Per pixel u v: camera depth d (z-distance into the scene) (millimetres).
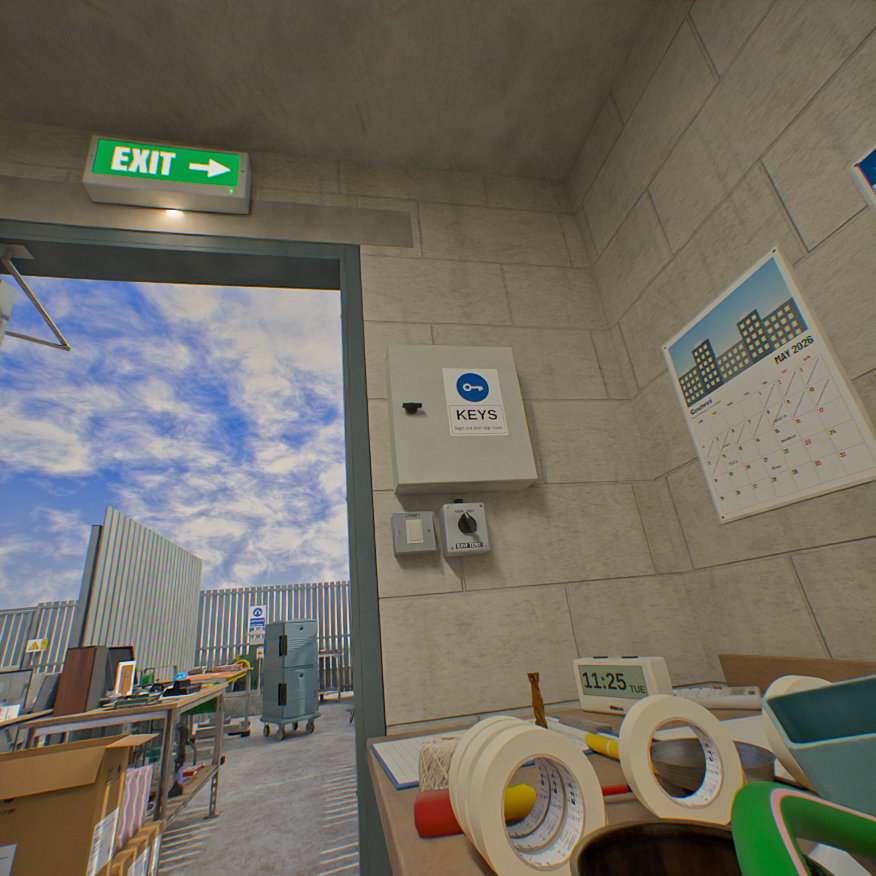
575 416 1142
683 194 996
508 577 958
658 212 1072
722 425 905
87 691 2444
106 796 1633
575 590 971
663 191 1055
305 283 1299
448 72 1171
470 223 1341
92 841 1549
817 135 731
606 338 1259
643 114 1119
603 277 1295
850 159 687
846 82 694
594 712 776
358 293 1176
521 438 1001
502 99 1242
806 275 745
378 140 1313
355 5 1035
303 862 2349
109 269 1171
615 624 958
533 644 914
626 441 1140
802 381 750
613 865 172
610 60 1183
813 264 735
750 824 134
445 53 1133
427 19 1069
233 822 2980
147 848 1971
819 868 145
